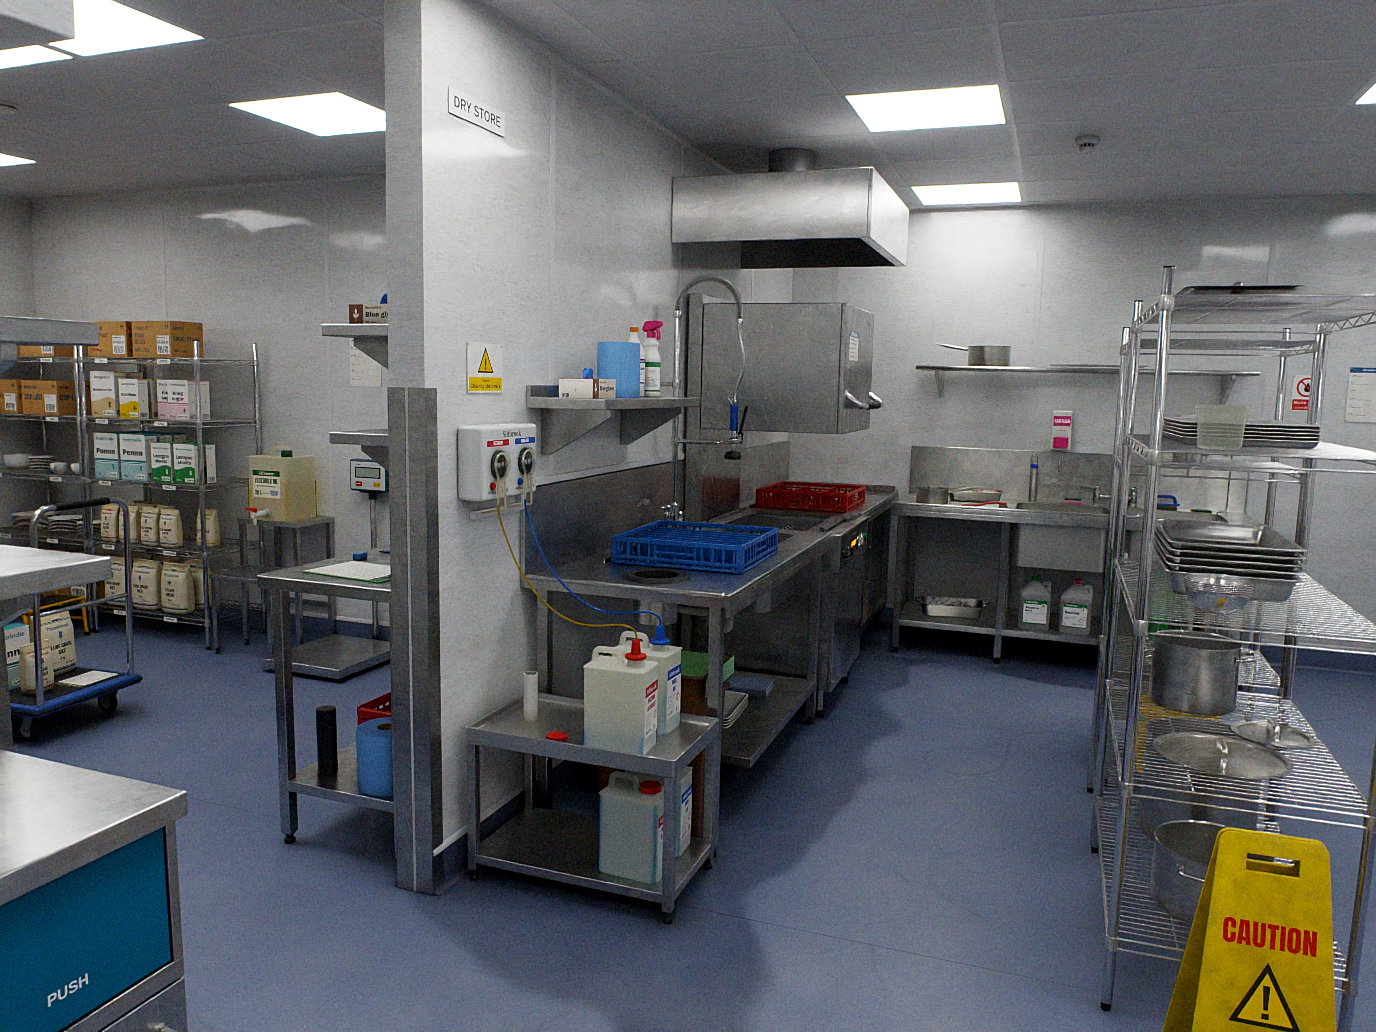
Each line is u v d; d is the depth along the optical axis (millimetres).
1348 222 5297
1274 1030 2014
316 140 4600
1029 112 3887
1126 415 3130
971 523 6176
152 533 5618
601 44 3212
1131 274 5699
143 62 3466
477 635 3103
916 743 4318
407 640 2876
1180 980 2292
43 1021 1325
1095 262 5758
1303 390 5460
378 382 5492
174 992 1532
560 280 3459
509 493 3044
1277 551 2533
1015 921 2878
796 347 4432
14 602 1398
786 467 6470
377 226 5382
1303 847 2047
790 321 4428
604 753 2828
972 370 5812
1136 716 2358
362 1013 2395
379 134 4468
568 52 3300
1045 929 2837
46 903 1321
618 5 2875
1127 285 5713
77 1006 1374
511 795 3359
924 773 3982
